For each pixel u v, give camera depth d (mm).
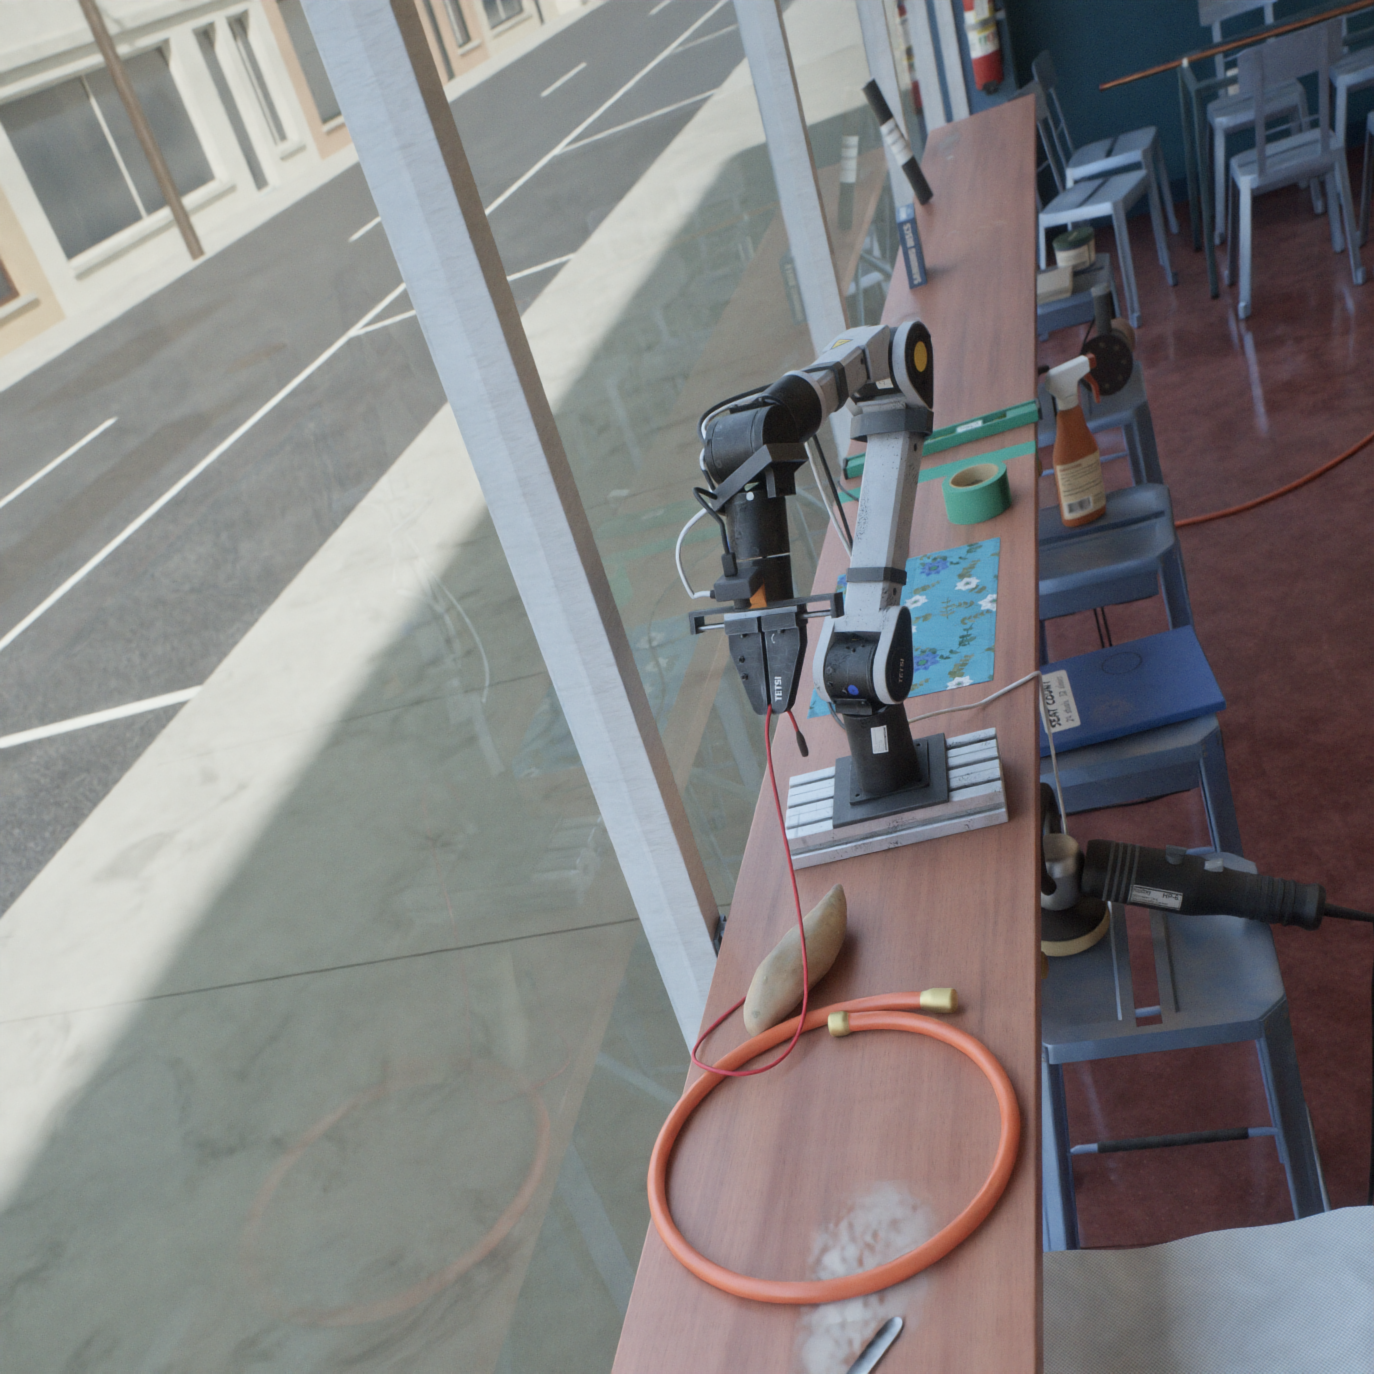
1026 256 3015
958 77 6362
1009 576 1895
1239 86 4889
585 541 1331
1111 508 2685
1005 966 1296
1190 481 4429
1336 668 3392
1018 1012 1244
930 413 1417
